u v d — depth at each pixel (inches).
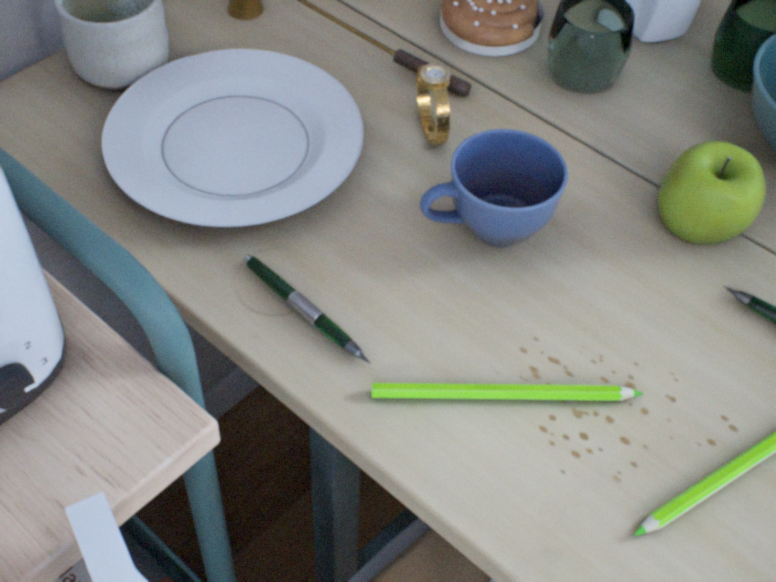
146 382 22.32
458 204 27.99
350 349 26.34
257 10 35.68
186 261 28.55
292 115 32.14
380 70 34.11
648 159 31.71
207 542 29.03
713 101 33.57
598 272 28.70
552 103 33.28
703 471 24.76
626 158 31.70
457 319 27.50
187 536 54.45
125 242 28.94
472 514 23.86
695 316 27.79
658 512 23.61
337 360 26.54
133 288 21.51
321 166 30.19
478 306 27.81
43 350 21.09
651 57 34.97
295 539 54.52
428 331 27.22
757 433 25.49
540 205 27.00
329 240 29.20
